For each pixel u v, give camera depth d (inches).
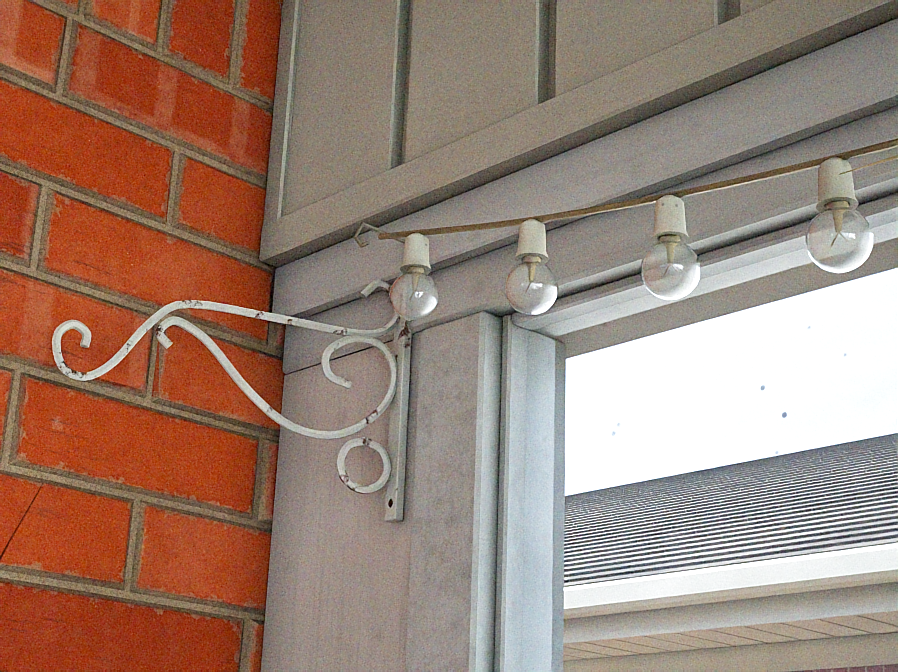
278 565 42.95
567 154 37.69
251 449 43.83
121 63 43.65
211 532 42.16
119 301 41.83
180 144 44.68
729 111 34.09
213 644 41.34
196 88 45.51
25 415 38.73
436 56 42.20
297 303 44.64
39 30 41.79
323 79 46.18
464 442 38.37
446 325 40.17
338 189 43.95
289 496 43.47
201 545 41.81
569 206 37.11
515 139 38.31
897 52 31.11
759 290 37.37
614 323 37.80
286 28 48.27
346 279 43.15
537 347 39.61
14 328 39.08
